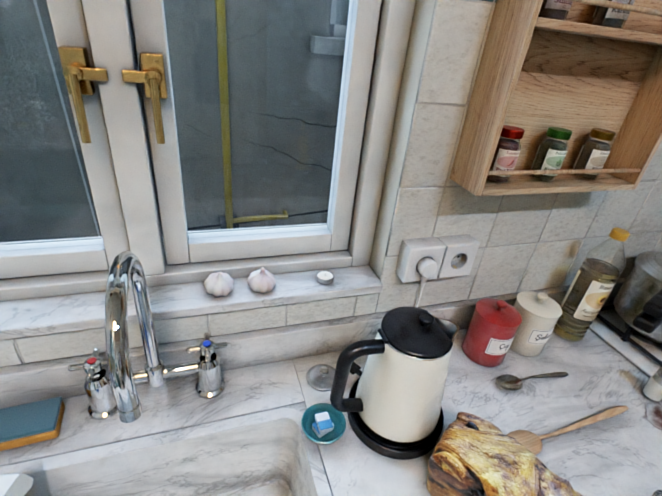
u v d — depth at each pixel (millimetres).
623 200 939
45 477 602
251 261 791
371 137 714
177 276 736
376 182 767
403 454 655
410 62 648
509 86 579
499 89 598
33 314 634
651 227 1035
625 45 702
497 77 600
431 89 634
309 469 644
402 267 787
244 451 723
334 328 824
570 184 742
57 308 651
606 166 838
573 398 819
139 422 674
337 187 775
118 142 587
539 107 713
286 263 800
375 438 677
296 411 727
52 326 621
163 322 702
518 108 700
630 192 932
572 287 940
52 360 670
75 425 657
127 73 538
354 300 826
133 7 530
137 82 547
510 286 973
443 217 785
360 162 766
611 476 677
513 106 694
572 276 1036
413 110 650
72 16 515
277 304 745
